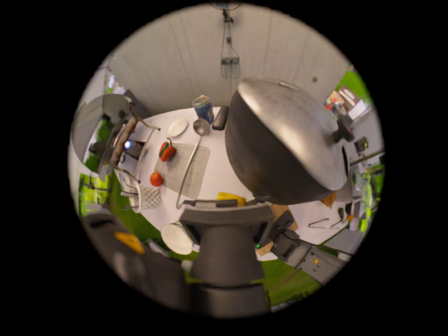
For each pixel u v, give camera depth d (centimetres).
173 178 30.6
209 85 100.6
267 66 49.8
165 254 44.2
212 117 35.1
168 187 29.3
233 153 13.3
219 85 99.6
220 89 107.6
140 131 48.2
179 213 25.8
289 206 23.6
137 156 30.5
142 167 34.2
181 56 39.9
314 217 18.4
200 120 33.2
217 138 35.5
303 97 5.5
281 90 6.2
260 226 7.8
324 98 39.6
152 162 34.5
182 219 6.1
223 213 7.3
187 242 16.3
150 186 30.0
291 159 5.3
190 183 29.6
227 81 90.4
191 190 28.6
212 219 6.5
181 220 6.1
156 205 23.5
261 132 6.6
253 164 9.2
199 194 28.3
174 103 141.1
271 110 5.7
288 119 5.1
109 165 10.5
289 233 10.6
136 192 19.2
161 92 102.5
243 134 8.7
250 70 64.0
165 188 29.5
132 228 66.1
